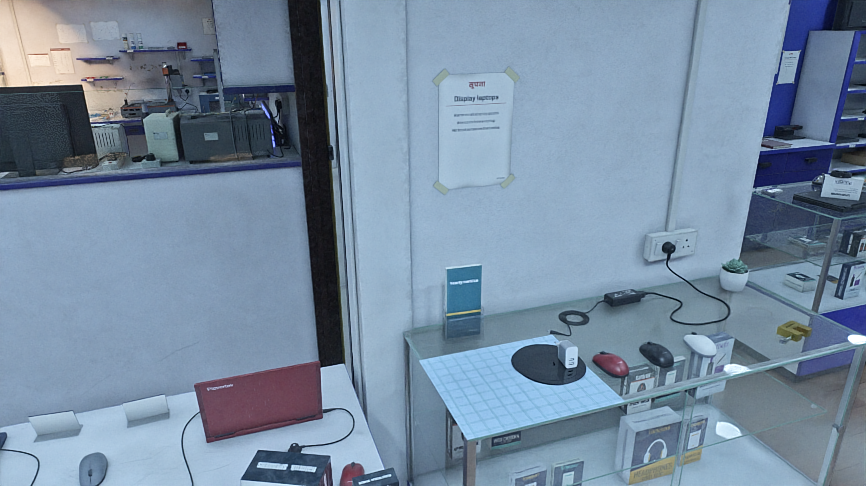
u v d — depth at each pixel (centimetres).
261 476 116.5
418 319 167.0
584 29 154.0
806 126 483.5
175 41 728.4
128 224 241.7
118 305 251.2
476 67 147.7
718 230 194.1
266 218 259.8
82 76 708.3
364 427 149.1
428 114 147.7
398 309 162.4
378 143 144.7
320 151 253.9
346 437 145.5
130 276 248.8
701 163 182.2
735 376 144.0
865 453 253.5
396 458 179.8
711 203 189.1
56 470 135.5
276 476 116.5
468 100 149.8
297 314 280.2
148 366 264.5
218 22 233.3
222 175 247.5
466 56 145.9
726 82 175.0
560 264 177.2
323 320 280.1
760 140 187.0
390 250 155.5
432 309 167.5
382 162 146.7
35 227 230.7
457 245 163.2
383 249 154.8
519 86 153.3
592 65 158.3
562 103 159.2
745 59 174.5
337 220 564.6
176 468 135.8
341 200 168.0
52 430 147.1
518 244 169.8
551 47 152.6
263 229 261.0
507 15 145.9
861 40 491.5
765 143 453.7
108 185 234.3
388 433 175.6
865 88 469.7
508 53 149.3
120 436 146.6
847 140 482.9
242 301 268.9
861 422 273.3
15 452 141.4
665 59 165.3
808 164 460.8
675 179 179.3
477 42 145.7
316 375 143.0
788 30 464.2
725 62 172.4
